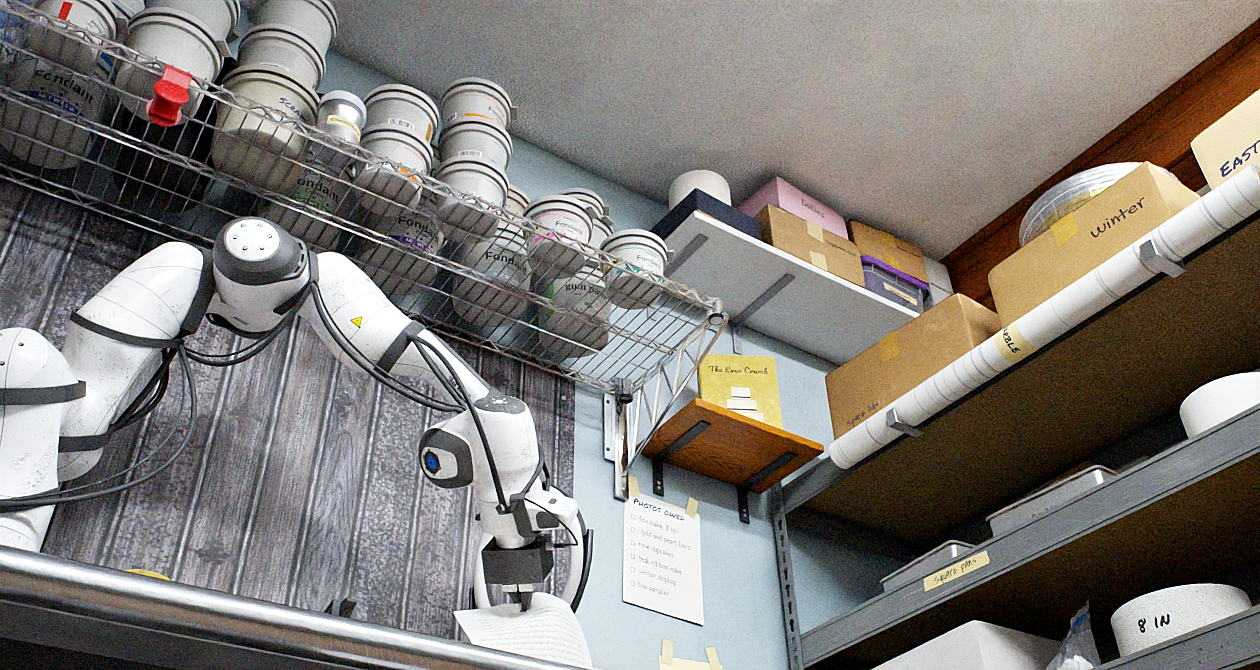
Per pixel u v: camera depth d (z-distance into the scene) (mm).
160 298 1468
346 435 1908
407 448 1964
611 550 2114
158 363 1781
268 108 1710
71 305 1750
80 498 1290
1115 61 2487
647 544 2172
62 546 1552
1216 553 1910
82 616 981
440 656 1110
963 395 2003
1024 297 2053
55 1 1617
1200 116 2472
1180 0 2360
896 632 2171
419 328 1578
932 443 2253
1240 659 1455
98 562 1568
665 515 2242
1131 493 1676
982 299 2886
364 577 1786
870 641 2206
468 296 2098
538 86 2502
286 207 1892
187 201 1876
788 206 2662
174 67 1632
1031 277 2056
